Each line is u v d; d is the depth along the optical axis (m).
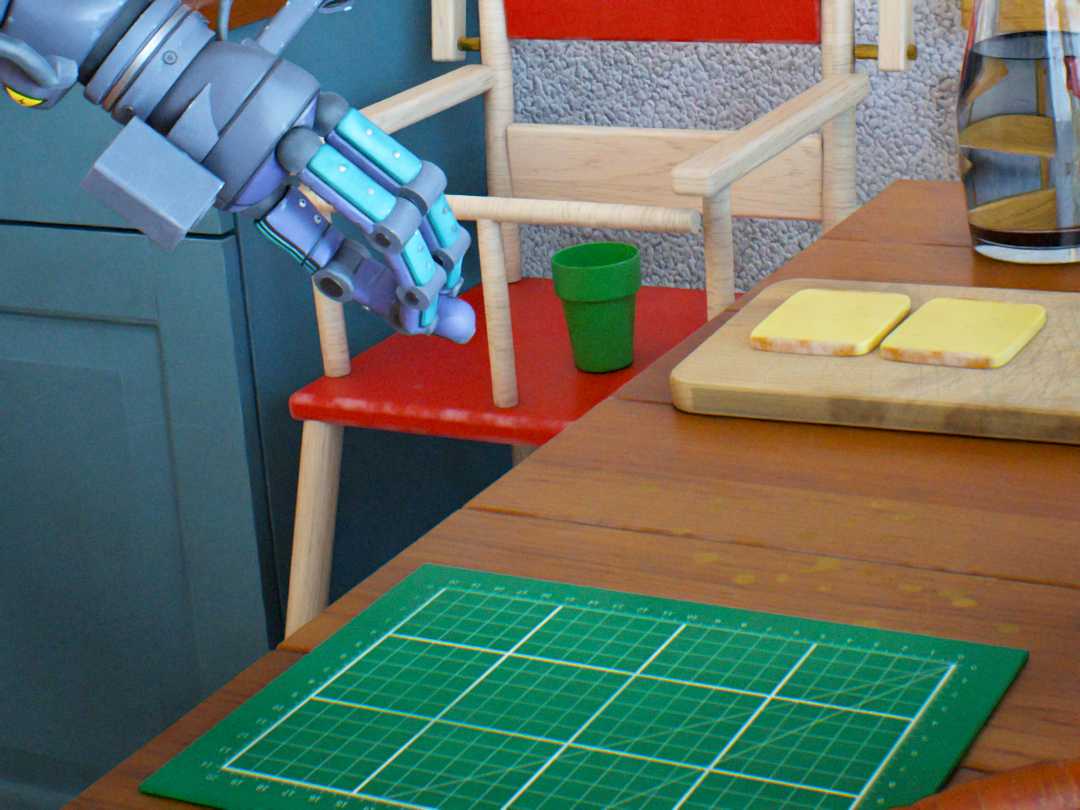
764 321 1.074
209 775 0.726
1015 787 0.645
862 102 1.893
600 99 2.010
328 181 0.607
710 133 1.795
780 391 0.999
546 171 1.869
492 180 1.889
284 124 0.606
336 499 1.674
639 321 1.765
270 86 0.607
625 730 0.732
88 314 1.792
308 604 1.666
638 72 1.987
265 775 0.723
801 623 0.798
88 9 0.598
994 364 1.000
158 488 1.800
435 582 0.858
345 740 0.741
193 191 0.605
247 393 1.744
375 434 1.901
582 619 0.816
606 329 1.641
